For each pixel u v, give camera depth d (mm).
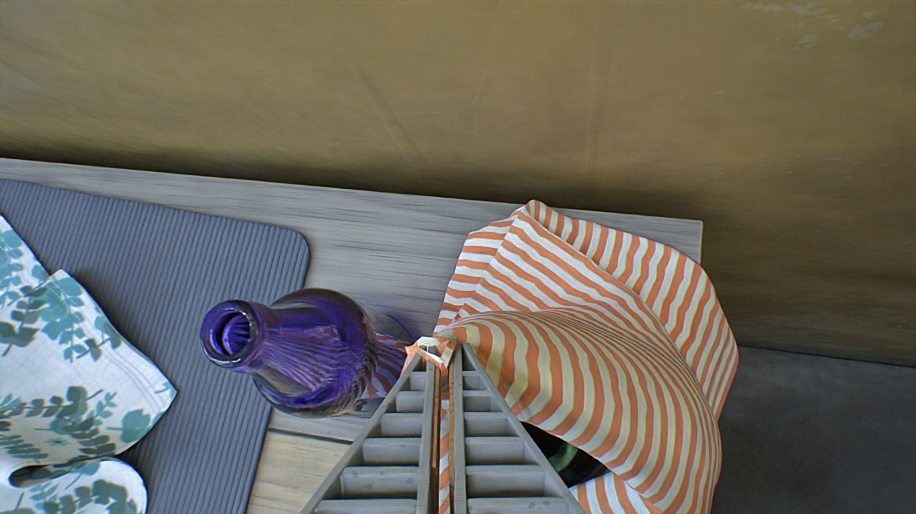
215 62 346
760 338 1059
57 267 508
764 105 307
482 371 160
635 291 426
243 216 496
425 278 462
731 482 1125
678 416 265
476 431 142
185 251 493
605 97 322
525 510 114
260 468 453
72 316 481
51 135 519
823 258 548
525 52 291
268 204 495
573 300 423
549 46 283
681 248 438
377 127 403
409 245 469
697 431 271
